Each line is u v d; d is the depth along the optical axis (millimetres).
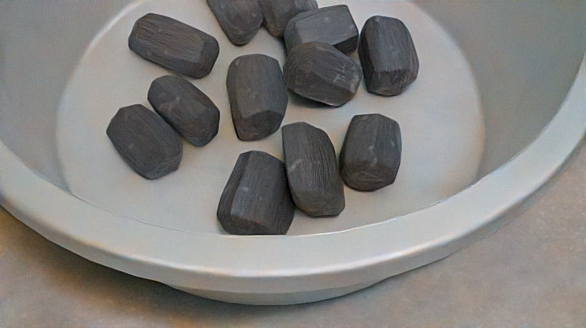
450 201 269
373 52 422
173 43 427
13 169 273
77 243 259
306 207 370
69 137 415
